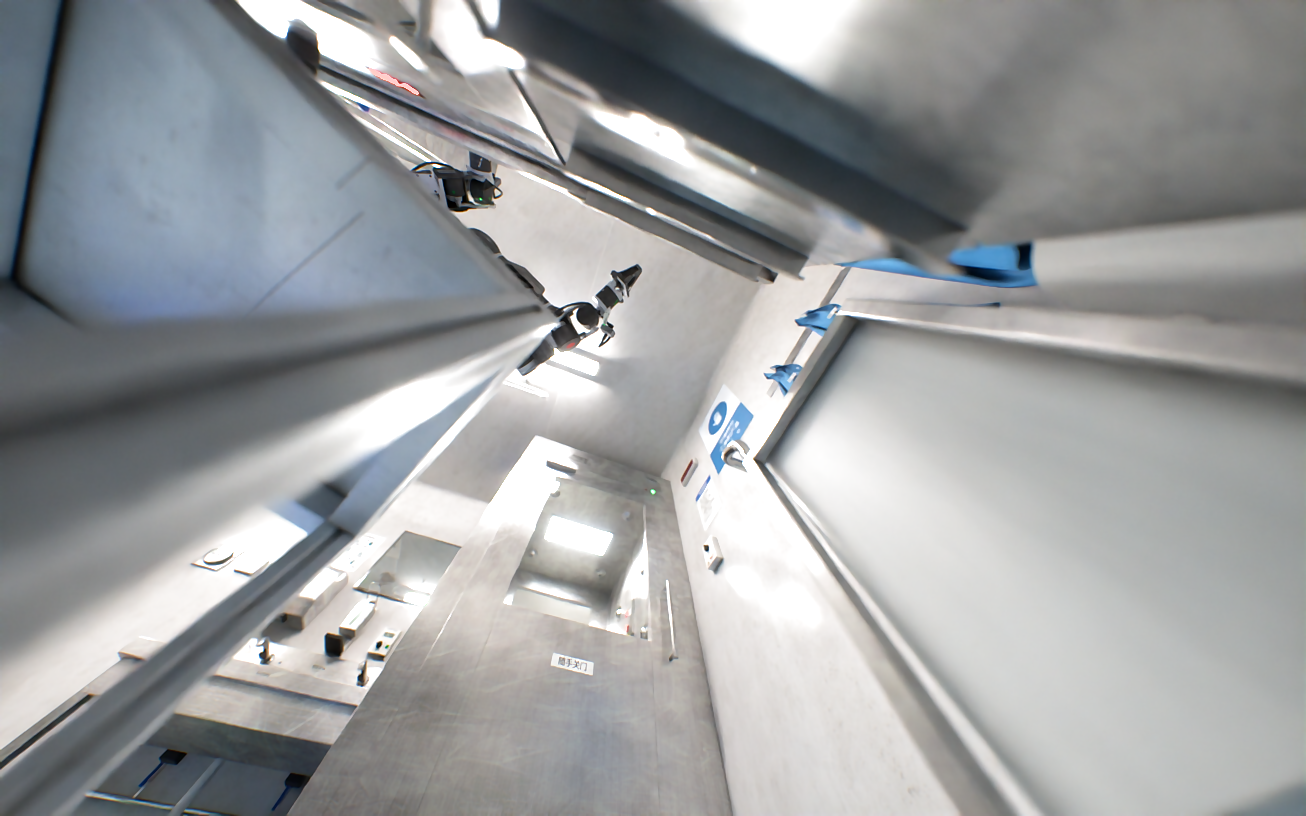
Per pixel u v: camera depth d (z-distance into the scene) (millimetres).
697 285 2158
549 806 796
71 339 52
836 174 209
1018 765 184
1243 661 136
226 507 69
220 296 290
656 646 1271
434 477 2839
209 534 68
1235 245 175
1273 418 148
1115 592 172
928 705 213
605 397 2502
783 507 404
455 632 1051
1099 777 158
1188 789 137
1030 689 188
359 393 87
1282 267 166
